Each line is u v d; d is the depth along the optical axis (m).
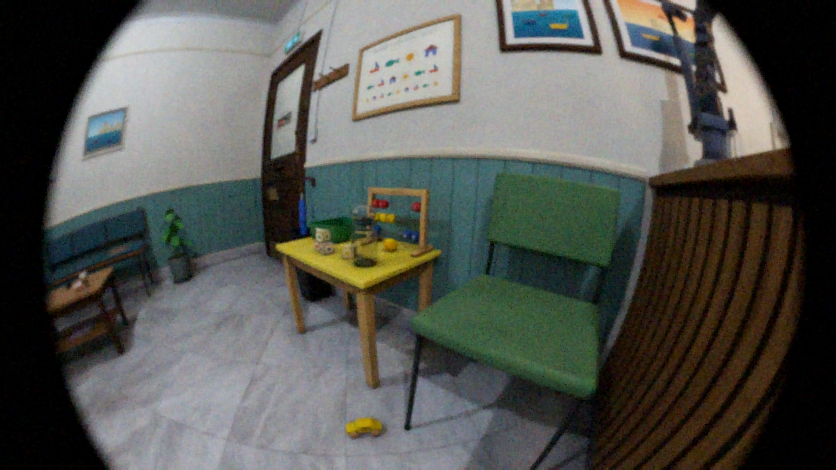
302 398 0.748
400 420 0.721
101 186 0.567
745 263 0.102
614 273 0.684
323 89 1.318
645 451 0.198
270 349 0.986
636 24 0.314
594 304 0.602
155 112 0.913
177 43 0.696
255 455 0.441
